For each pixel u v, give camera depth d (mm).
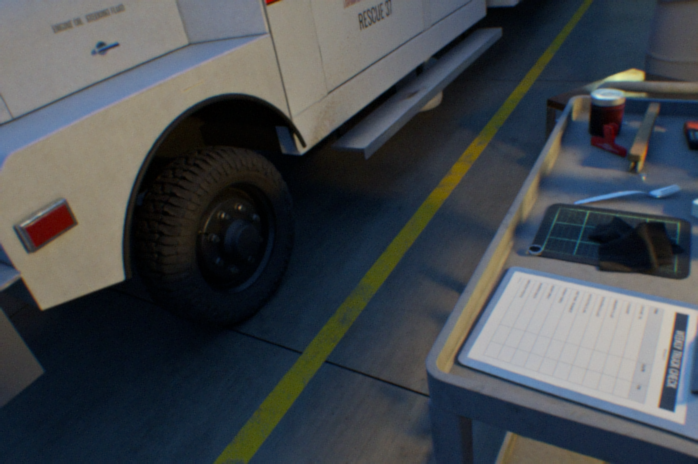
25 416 1809
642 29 4691
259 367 1835
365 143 2341
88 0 1598
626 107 1227
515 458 1214
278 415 1639
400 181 2874
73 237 1351
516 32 5268
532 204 962
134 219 2212
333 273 2240
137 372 1919
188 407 1731
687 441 520
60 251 1324
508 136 3131
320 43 2158
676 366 596
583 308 708
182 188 1706
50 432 1726
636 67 3821
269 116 2082
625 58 4040
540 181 1019
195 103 1638
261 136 2226
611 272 765
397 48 2777
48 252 1296
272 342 1934
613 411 563
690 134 1048
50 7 1503
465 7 3520
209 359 1914
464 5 3527
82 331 2193
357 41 2403
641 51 4134
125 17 1722
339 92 2340
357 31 2389
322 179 3072
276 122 2114
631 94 2247
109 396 1834
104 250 1439
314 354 1841
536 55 4464
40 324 2290
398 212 2589
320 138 2267
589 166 1047
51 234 1266
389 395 1631
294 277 2265
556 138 1104
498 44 4973
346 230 2527
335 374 1744
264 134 2209
